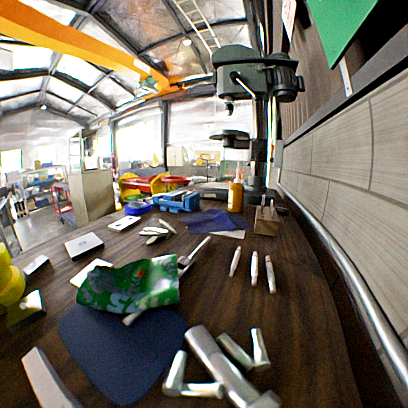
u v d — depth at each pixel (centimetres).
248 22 227.8
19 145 495.7
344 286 18.3
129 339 11.4
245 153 678.0
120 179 162.6
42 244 25.6
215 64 58.3
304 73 54.7
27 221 193.8
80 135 107.2
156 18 238.9
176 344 11.8
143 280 20.8
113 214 52.9
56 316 10.2
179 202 58.5
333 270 25.0
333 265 25.7
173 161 824.5
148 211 57.1
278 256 28.7
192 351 11.3
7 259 8.7
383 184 11.3
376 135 11.3
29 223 186.5
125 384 5.7
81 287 14.2
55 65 280.0
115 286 18.5
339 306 17.1
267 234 38.6
